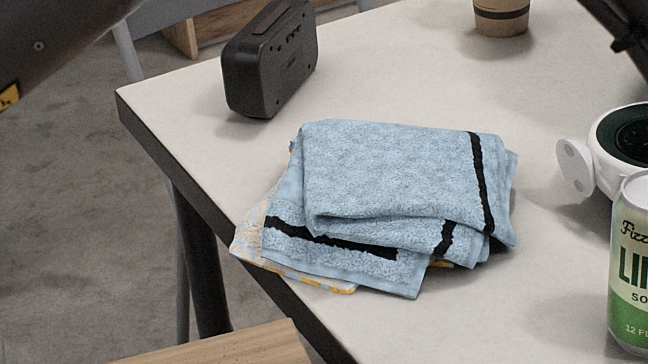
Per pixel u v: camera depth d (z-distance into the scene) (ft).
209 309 4.412
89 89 9.685
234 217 3.293
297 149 3.251
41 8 1.248
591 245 3.010
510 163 3.181
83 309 7.072
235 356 2.773
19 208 8.160
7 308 7.152
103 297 7.159
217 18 10.135
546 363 2.639
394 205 2.924
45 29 1.262
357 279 2.939
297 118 3.757
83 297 7.178
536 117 3.613
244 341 2.818
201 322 4.462
